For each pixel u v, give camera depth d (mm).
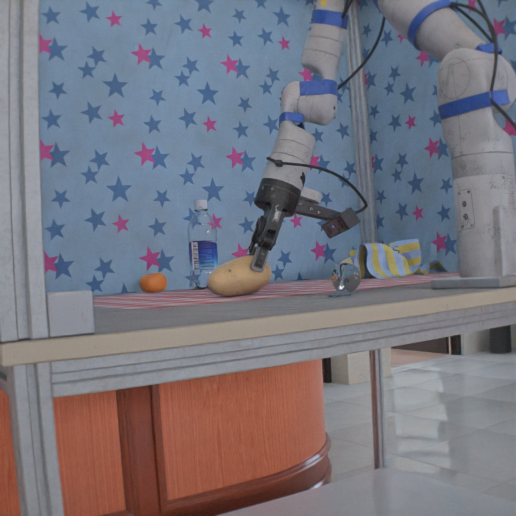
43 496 507
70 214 1632
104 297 1424
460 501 1708
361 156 2119
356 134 2139
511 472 2520
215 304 891
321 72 1143
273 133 1979
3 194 491
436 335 748
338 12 1122
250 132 1935
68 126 1640
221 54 1897
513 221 872
